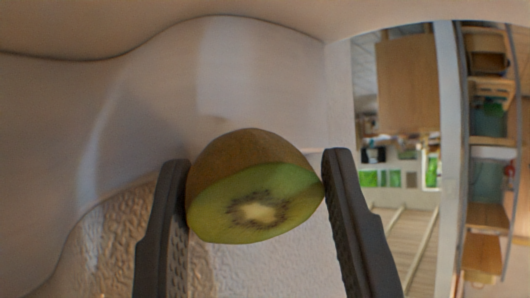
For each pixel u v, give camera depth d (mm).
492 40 889
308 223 195
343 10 91
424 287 5003
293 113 131
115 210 59
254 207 75
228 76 82
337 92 194
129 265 71
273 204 80
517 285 3877
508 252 1371
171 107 62
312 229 202
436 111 1262
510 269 3836
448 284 1629
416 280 5209
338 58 181
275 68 107
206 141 85
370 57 1666
